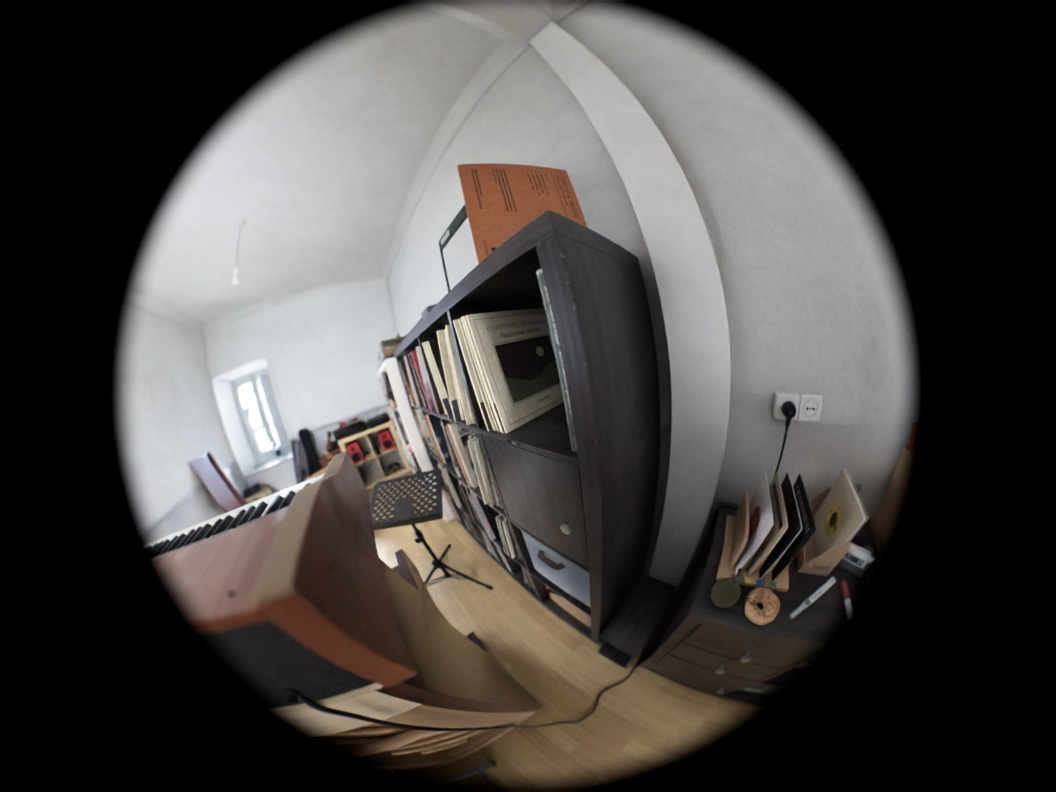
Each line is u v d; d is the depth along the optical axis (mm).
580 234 280
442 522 1665
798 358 240
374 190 1094
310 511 115
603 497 332
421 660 140
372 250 1952
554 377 659
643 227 367
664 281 385
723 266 329
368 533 239
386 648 76
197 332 829
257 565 52
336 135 454
